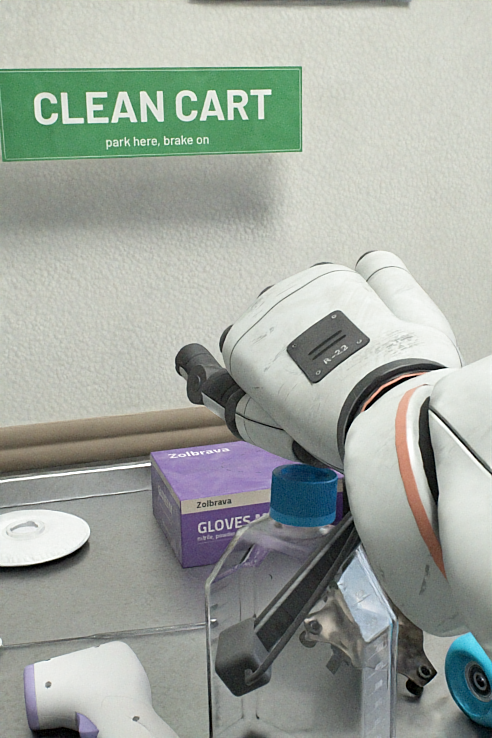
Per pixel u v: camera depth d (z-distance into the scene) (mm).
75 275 1050
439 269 1174
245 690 399
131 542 928
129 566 881
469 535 289
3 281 1030
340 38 1071
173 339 1099
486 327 1211
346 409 429
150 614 800
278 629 411
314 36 1063
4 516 946
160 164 1048
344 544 424
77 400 1084
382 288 514
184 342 1104
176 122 990
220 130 1005
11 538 906
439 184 1147
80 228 1040
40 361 1062
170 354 1102
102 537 939
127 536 940
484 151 1153
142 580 856
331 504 557
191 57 1031
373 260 534
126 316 1077
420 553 322
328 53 1072
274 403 492
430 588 325
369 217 1132
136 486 1041
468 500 301
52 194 1023
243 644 399
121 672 646
